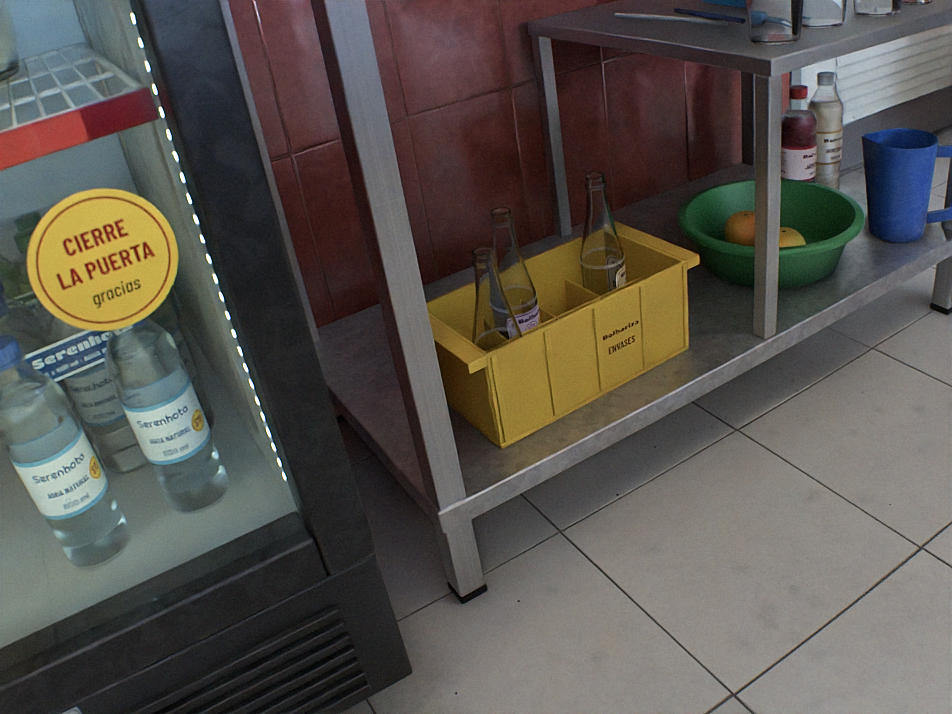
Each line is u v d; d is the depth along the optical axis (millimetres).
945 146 1214
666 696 851
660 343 1083
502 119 1416
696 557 1012
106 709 646
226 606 656
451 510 924
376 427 1075
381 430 1068
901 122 2022
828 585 938
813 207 1336
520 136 1449
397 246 763
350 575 727
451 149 1389
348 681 770
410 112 1323
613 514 1101
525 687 889
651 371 1091
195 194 528
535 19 1370
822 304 1169
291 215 1288
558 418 1030
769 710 814
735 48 973
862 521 1013
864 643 861
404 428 1065
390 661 799
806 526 1024
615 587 992
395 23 1248
